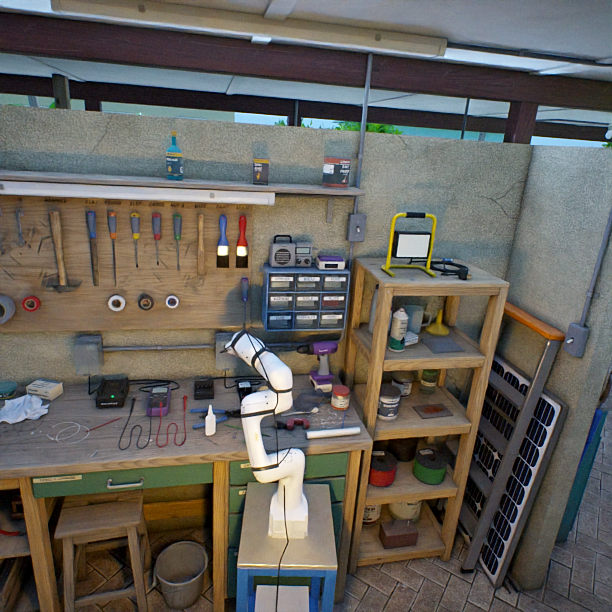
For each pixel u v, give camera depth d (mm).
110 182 1665
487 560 2302
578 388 1895
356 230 2058
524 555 2222
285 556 1438
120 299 1904
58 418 1809
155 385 2080
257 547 1463
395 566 2316
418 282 1809
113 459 1607
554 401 1978
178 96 4053
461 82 1988
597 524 2680
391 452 2393
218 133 1848
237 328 2142
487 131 4739
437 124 4608
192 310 2027
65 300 1901
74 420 1805
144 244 1892
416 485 2204
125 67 2842
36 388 1910
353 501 1928
